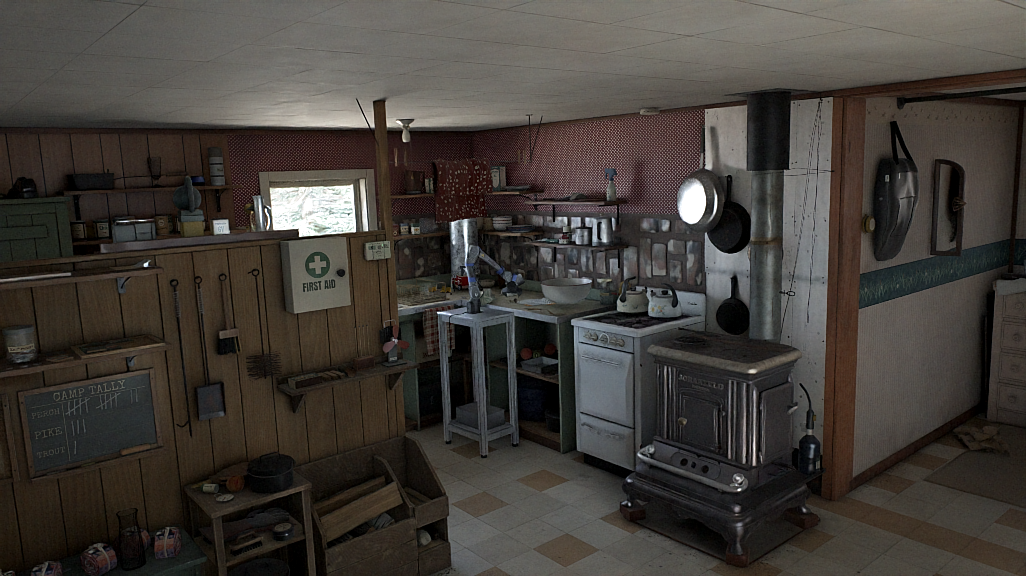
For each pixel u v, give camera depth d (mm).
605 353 4250
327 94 3060
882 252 3970
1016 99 5037
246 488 2921
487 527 3802
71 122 3910
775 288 3763
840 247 3744
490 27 1792
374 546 3161
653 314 4339
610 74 2758
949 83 3264
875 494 4015
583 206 5137
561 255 5357
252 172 4920
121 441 2805
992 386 5013
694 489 3505
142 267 2654
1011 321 4877
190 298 2924
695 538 3582
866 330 4008
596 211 5047
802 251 3914
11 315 2554
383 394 3528
